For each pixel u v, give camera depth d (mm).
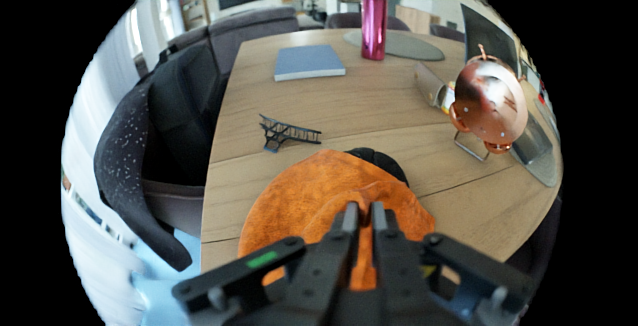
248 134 309
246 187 247
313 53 478
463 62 534
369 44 441
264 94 383
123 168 268
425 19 1575
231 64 1551
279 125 316
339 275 60
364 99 349
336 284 55
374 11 363
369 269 151
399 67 447
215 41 1343
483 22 235
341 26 1001
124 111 269
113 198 293
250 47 636
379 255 70
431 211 209
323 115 324
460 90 197
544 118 360
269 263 73
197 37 1234
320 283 53
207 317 54
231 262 75
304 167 210
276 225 185
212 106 420
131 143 274
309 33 698
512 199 201
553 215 261
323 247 80
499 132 181
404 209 165
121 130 265
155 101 305
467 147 266
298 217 184
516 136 160
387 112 322
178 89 310
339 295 55
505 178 224
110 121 278
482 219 193
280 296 80
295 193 196
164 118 338
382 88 374
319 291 50
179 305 52
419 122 304
